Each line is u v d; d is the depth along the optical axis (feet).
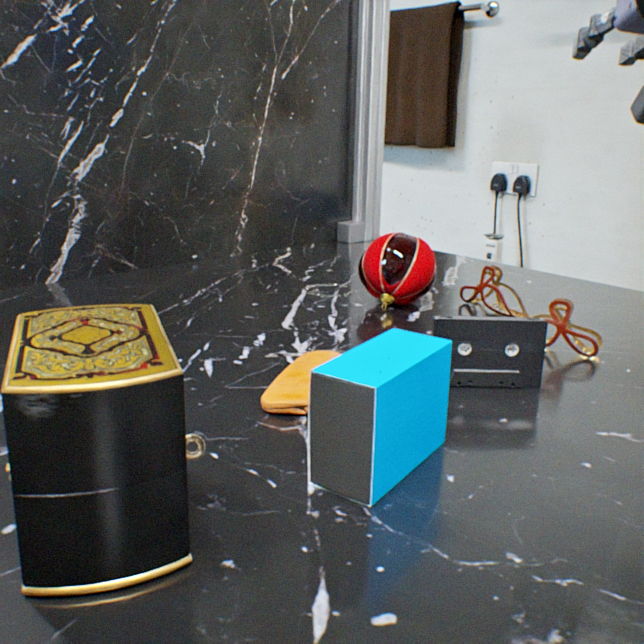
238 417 1.851
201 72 3.493
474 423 1.839
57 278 3.237
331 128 4.138
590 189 5.940
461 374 2.069
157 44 3.309
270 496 1.477
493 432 1.789
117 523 1.152
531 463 1.635
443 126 6.596
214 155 3.648
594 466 1.627
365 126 4.189
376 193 4.329
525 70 6.196
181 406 1.162
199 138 3.567
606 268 5.955
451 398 1.996
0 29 2.852
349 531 1.360
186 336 2.498
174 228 3.586
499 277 2.867
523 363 2.061
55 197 3.149
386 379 1.410
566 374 2.194
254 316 2.751
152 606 1.149
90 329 1.318
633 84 5.532
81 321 1.370
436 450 1.689
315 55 3.941
